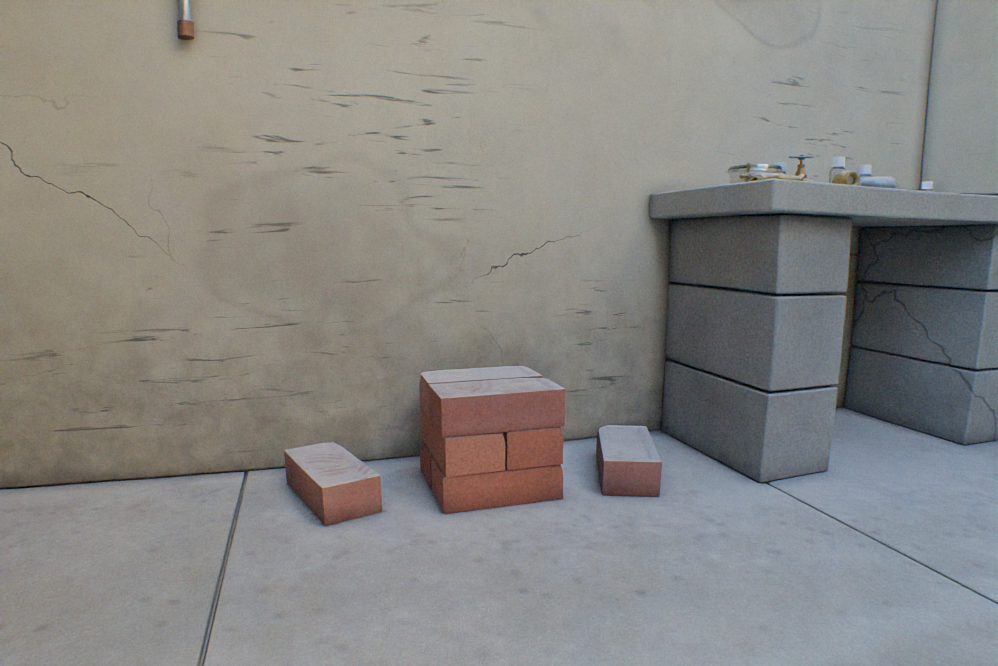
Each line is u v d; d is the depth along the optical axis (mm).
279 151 1195
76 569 864
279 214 1217
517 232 1361
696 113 1431
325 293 1271
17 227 1082
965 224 1317
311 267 1253
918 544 909
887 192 1103
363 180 1251
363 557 932
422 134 1266
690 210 1273
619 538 984
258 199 1200
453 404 1054
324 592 830
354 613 781
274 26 1147
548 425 1111
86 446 1187
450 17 1236
